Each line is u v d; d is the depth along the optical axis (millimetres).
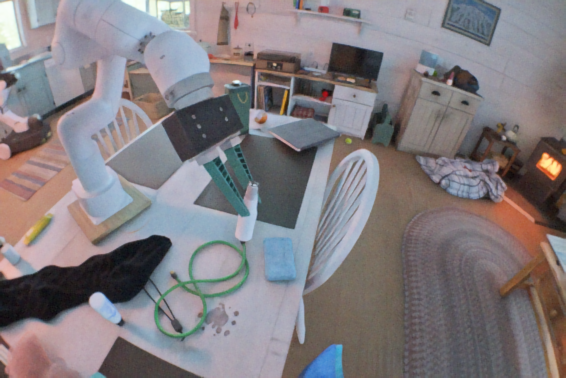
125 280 437
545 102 2049
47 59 2267
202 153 333
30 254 458
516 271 1476
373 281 1388
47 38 2443
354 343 1103
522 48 1811
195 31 2642
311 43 2529
